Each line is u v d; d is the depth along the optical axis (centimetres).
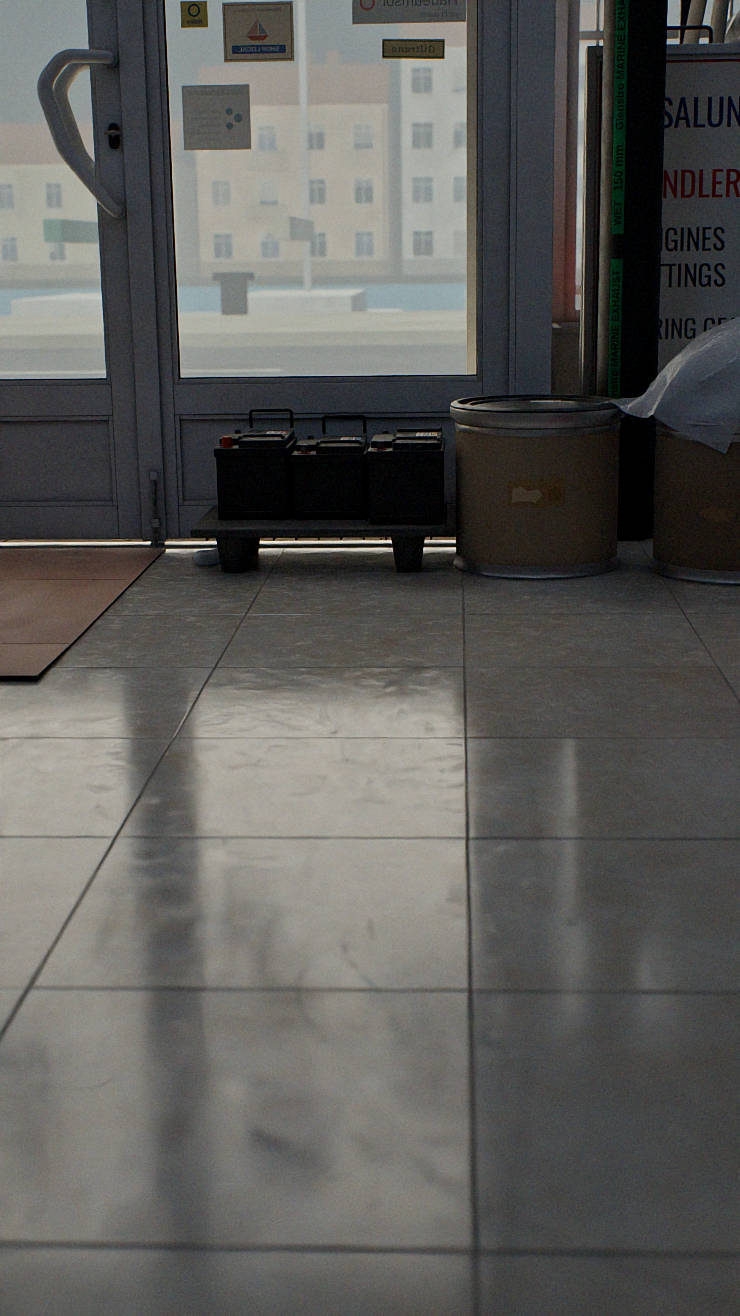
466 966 172.8
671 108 420.1
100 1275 121.3
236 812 221.6
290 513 398.8
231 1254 123.6
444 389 412.5
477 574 382.3
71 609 348.1
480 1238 125.1
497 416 368.9
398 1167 135.0
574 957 174.6
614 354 414.9
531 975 170.4
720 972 170.5
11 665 299.3
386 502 383.0
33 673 292.8
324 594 363.0
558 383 613.0
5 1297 118.9
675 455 369.3
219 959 175.4
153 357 412.8
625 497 422.6
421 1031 158.5
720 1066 150.9
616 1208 128.8
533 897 191.0
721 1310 116.3
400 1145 138.3
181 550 419.8
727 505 363.8
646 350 414.5
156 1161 136.4
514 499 373.0
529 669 295.5
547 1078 149.1
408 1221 127.4
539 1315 116.0
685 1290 118.6
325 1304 117.5
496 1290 118.9
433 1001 164.8
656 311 414.6
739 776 233.8
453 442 417.0
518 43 390.7
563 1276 120.4
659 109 401.9
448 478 419.2
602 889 193.1
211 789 231.3
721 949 176.1
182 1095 147.1
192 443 420.0
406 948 177.5
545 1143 138.3
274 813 221.0
